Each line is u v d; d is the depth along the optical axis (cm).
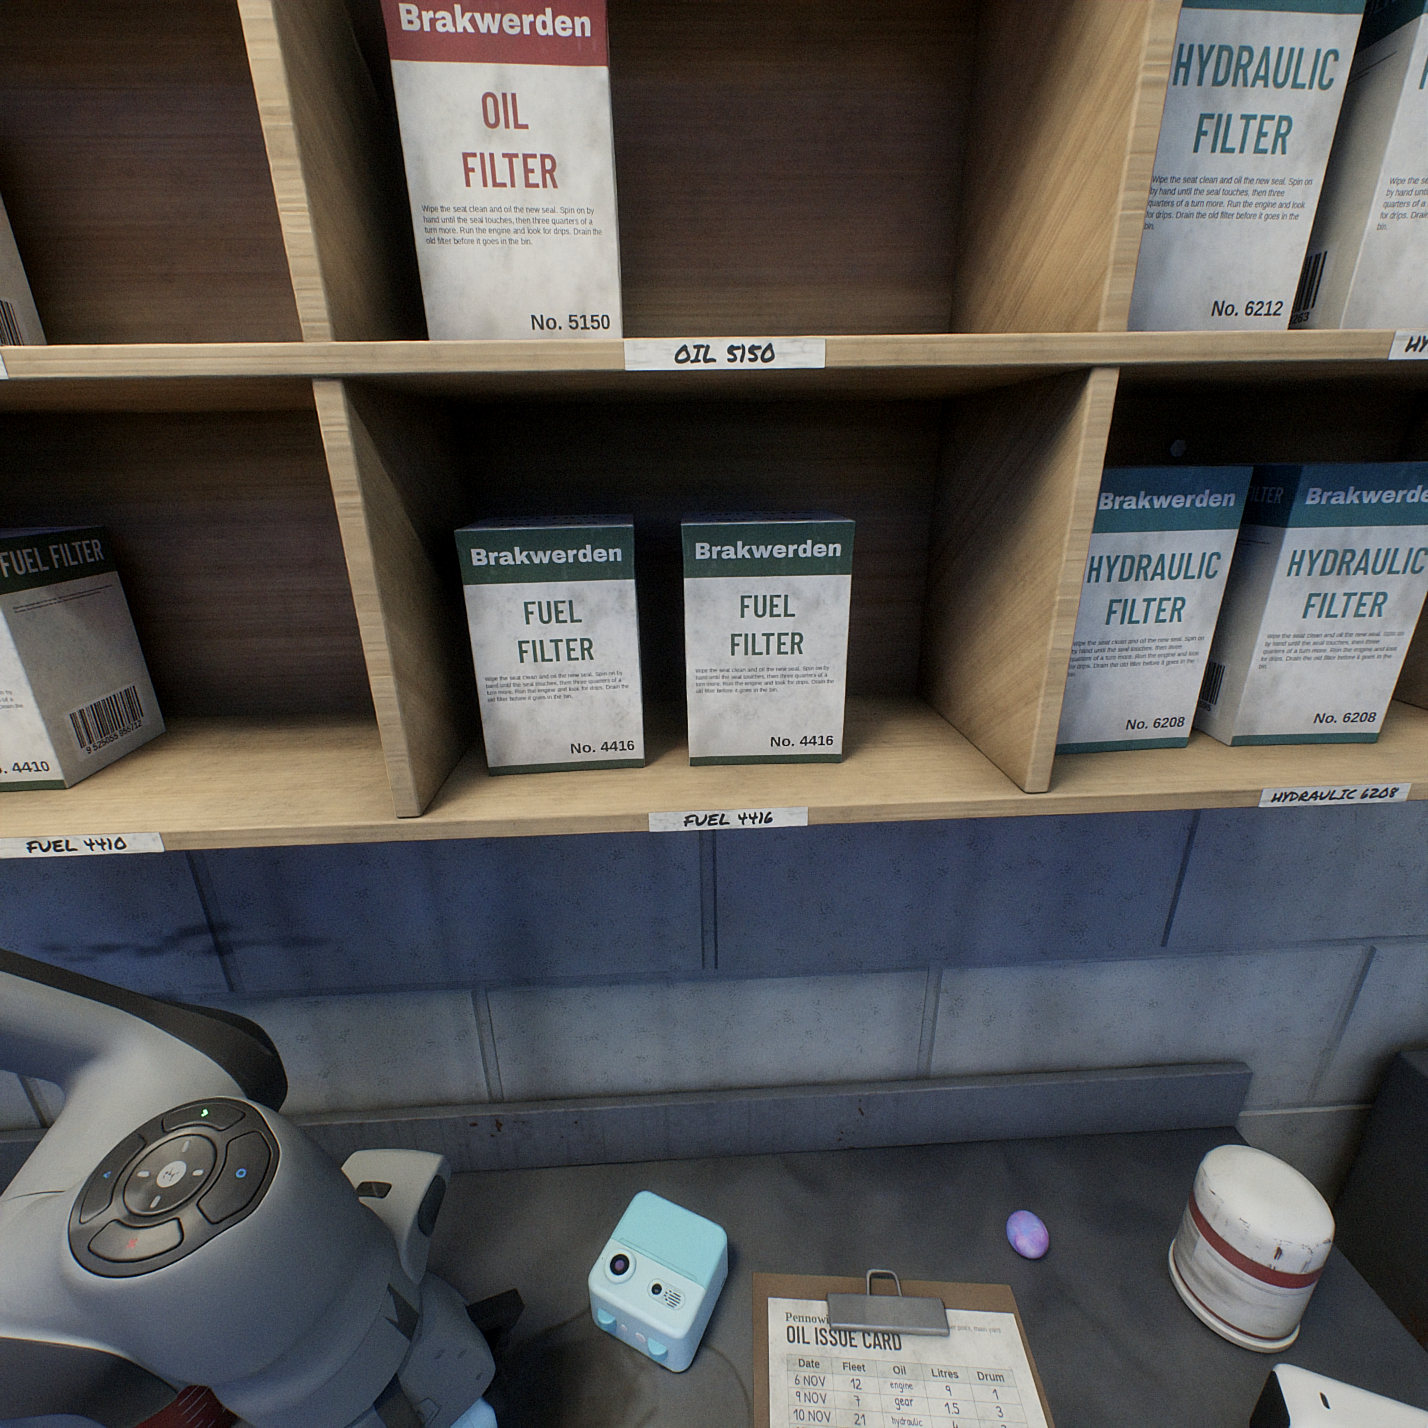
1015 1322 59.3
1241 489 40.2
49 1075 37.0
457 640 46.3
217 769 45.5
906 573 54.3
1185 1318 59.7
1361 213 36.1
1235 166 34.5
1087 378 32.8
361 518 33.1
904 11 42.4
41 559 41.9
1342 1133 80.5
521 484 50.7
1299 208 35.4
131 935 63.5
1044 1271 63.4
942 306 48.0
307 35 29.0
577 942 66.1
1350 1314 59.8
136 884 61.7
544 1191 71.2
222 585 52.1
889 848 64.2
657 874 63.9
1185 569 41.6
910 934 67.6
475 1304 45.8
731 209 45.5
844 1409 54.1
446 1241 66.8
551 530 38.9
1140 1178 71.3
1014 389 39.6
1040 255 36.5
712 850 63.7
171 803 41.0
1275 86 33.5
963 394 45.5
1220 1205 56.3
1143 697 44.3
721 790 41.3
